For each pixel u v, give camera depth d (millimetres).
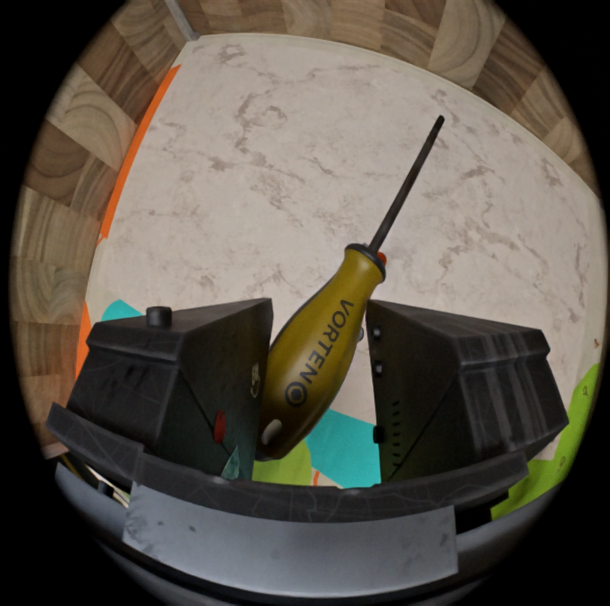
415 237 418
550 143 388
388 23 375
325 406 120
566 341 365
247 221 446
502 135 417
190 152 473
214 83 487
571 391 351
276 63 476
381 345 98
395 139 436
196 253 451
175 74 507
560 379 359
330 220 433
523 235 397
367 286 131
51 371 376
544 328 376
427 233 416
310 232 434
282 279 432
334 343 118
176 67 510
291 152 451
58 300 388
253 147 459
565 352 363
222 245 447
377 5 344
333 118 450
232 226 448
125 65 374
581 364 353
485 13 244
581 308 364
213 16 448
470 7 252
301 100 460
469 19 276
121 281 465
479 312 396
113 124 419
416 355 60
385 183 430
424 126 433
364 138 441
